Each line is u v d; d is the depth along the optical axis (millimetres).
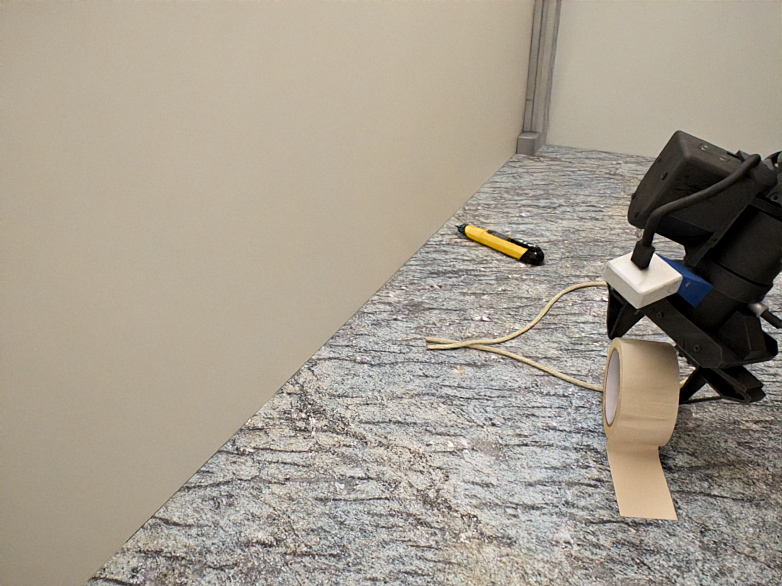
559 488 467
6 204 303
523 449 503
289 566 420
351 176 606
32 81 299
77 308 355
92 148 338
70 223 337
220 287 466
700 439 504
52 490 371
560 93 1110
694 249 410
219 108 419
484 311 682
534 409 543
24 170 307
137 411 419
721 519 437
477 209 924
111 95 341
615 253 786
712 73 970
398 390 573
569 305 686
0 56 283
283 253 532
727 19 922
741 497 453
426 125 740
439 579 407
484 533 436
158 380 430
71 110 321
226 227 456
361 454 506
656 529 433
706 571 404
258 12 430
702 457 488
